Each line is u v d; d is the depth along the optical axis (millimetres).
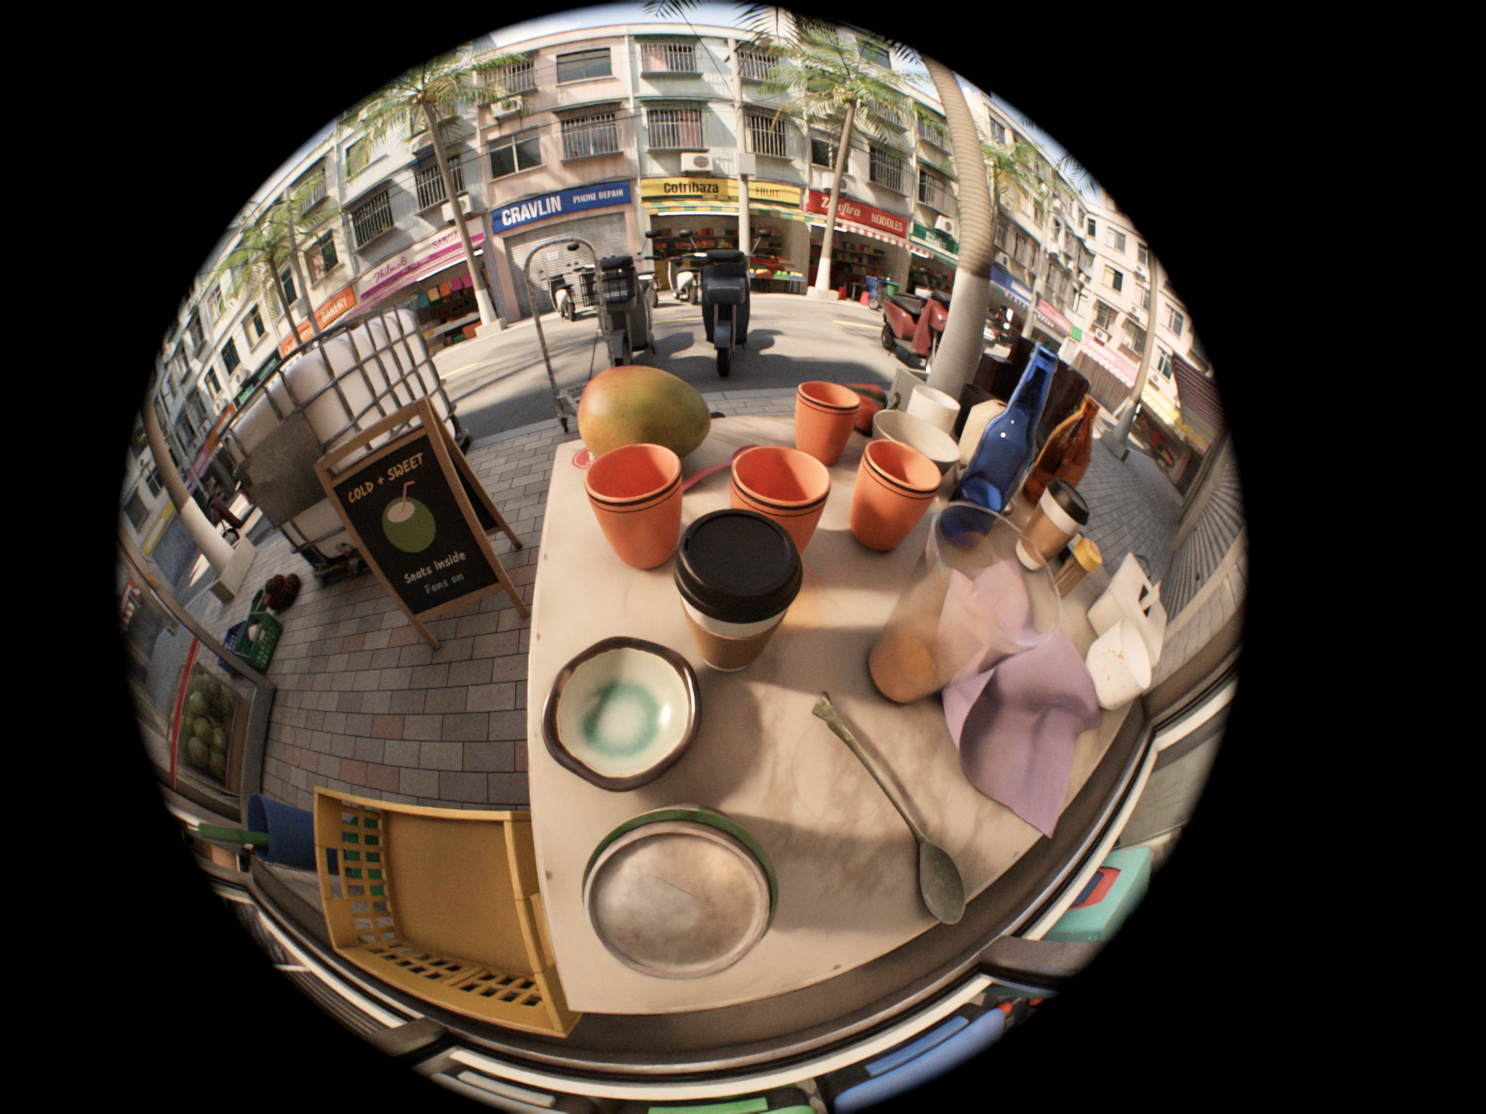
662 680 213
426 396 649
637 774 166
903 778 167
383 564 812
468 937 257
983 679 170
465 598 999
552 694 194
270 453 649
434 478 764
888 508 242
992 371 1105
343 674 966
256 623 1138
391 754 786
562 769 190
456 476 787
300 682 912
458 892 314
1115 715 125
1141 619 118
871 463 237
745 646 175
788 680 222
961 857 119
